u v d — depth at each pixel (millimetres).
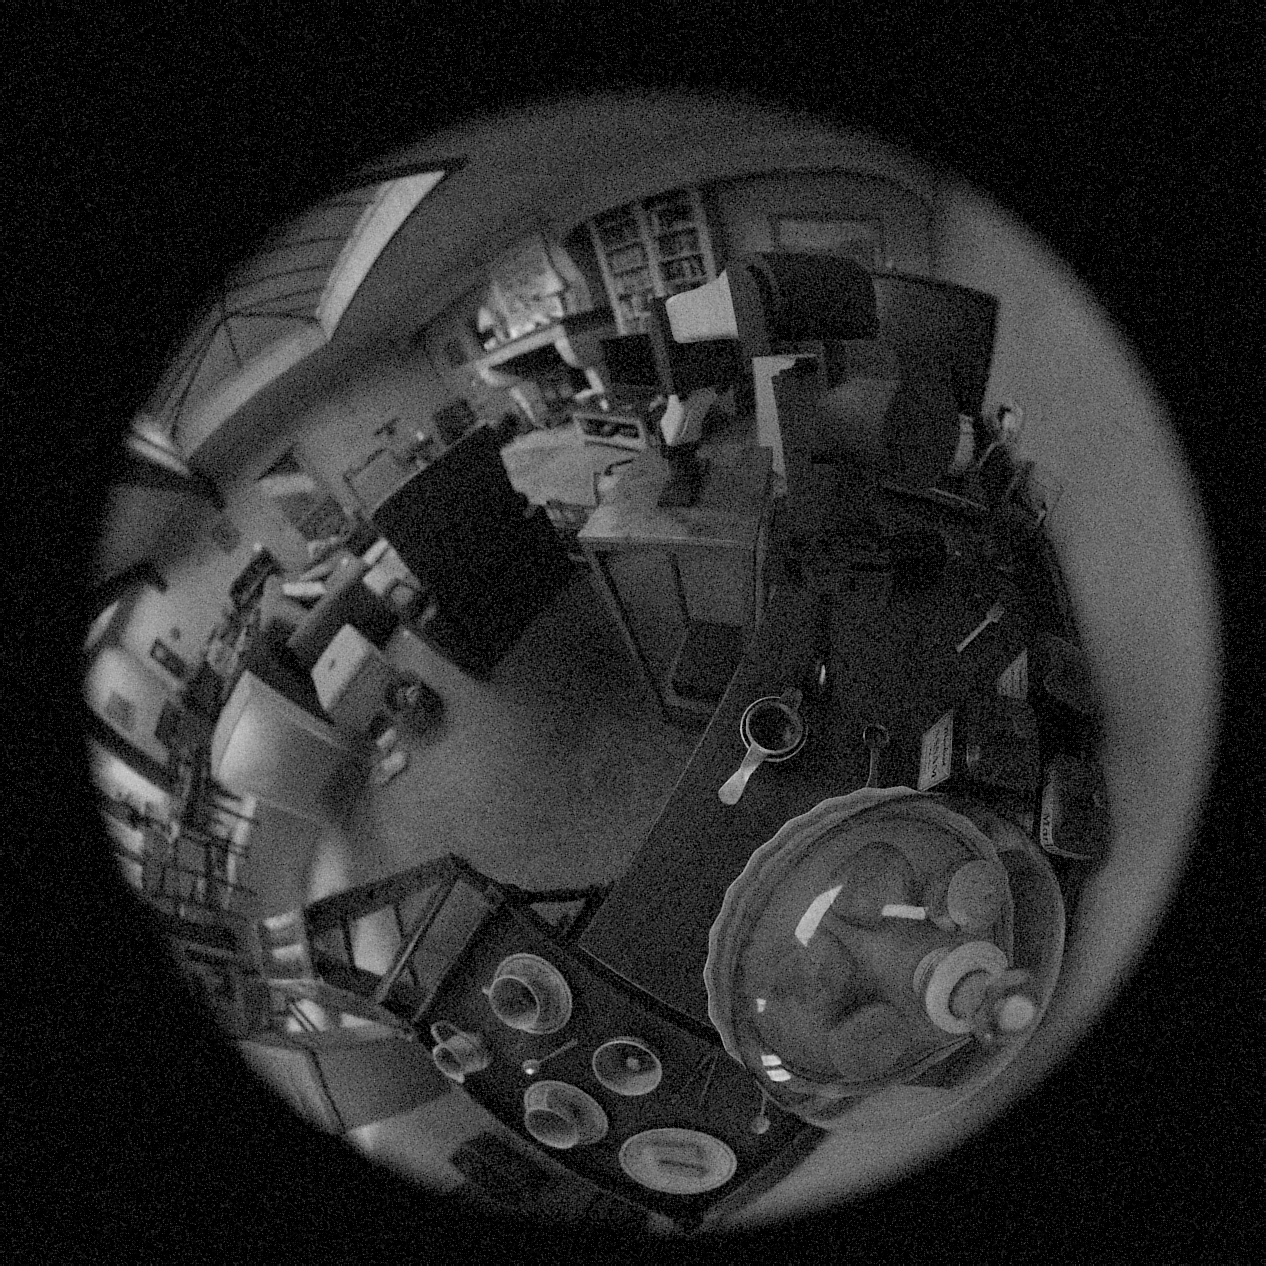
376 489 4420
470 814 1320
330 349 2108
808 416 162
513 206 1155
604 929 302
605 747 1378
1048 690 204
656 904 309
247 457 2369
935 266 908
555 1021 347
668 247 1734
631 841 1150
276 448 2769
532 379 3639
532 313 2572
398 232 772
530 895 540
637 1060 284
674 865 330
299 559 3881
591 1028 345
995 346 470
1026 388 362
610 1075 273
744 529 559
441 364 4325
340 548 3024
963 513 499
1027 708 203
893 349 83
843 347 108
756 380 1786
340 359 2750
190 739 1767
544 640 1781
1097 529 214
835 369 120
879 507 563
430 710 1594
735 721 405
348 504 4348
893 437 108
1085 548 248
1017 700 212
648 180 1055
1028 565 394
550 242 1767
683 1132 202
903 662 390
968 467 480
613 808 1232
